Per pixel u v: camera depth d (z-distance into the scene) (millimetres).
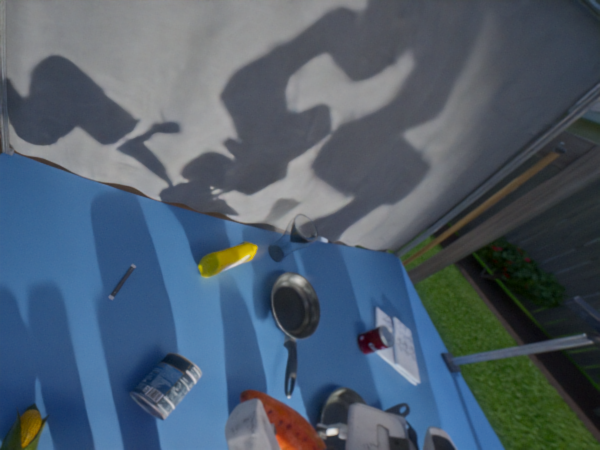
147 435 209
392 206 356
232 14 399
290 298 404
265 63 422
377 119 324
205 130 549
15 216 634
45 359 349
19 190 710
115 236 608
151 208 691
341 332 269
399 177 323
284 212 582
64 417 249
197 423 212
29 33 595
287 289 429
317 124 416
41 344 375
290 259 510
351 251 473
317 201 502
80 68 597
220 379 283
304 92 410
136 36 502
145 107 595
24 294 464
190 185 661
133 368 335
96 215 661
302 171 492
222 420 204
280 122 469
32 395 284
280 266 498
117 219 654
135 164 704
